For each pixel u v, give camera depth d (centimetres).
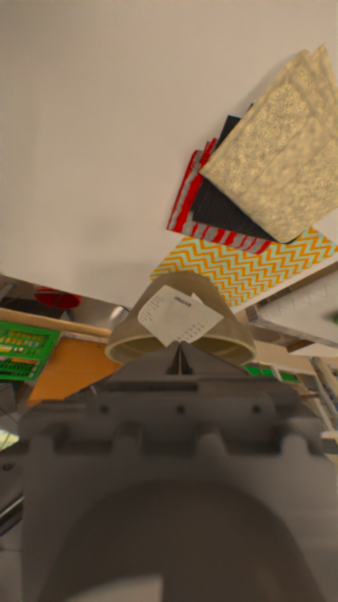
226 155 20.4
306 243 35.3
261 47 17.0
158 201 28.7
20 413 129.7
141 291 47.8
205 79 18.6
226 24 16.0
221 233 31.3
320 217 26.9
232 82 18.8
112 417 5.3
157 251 36.9
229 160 20.7
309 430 5.3
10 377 121.1
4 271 41.2
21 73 18.2
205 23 16.0
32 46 16.9
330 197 24.8
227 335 25.3
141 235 33.8
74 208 29.5
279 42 16.8
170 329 15.2
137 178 26.0
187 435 5.3
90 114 20.6
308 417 5.3
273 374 156.6
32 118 20.8
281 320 56.2
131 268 40.8
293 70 17.3
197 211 27.2
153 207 29.4
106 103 19.9
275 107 19.0
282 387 6.1
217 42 16.8
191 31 16.3
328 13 15.7
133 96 19.5
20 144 22.7
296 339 151.3
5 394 21.9
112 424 5.3
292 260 38.9
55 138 22.3
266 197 23.8
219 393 5.5
